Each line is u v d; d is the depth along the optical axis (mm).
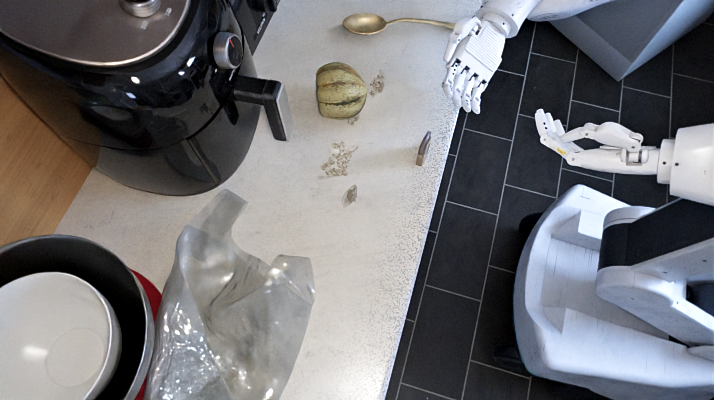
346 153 792
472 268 1647
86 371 639
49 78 502
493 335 1555
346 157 788
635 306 1083
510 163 1815
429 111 826
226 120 651
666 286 986
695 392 1215
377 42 888
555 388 1396
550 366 1167
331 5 925
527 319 1253
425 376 1504
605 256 1071
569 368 1161
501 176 1792
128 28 529
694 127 537
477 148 1841
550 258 1350
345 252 722
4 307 607
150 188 716
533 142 1852
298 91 842
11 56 491
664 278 983
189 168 661
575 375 1186
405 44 886
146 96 530
